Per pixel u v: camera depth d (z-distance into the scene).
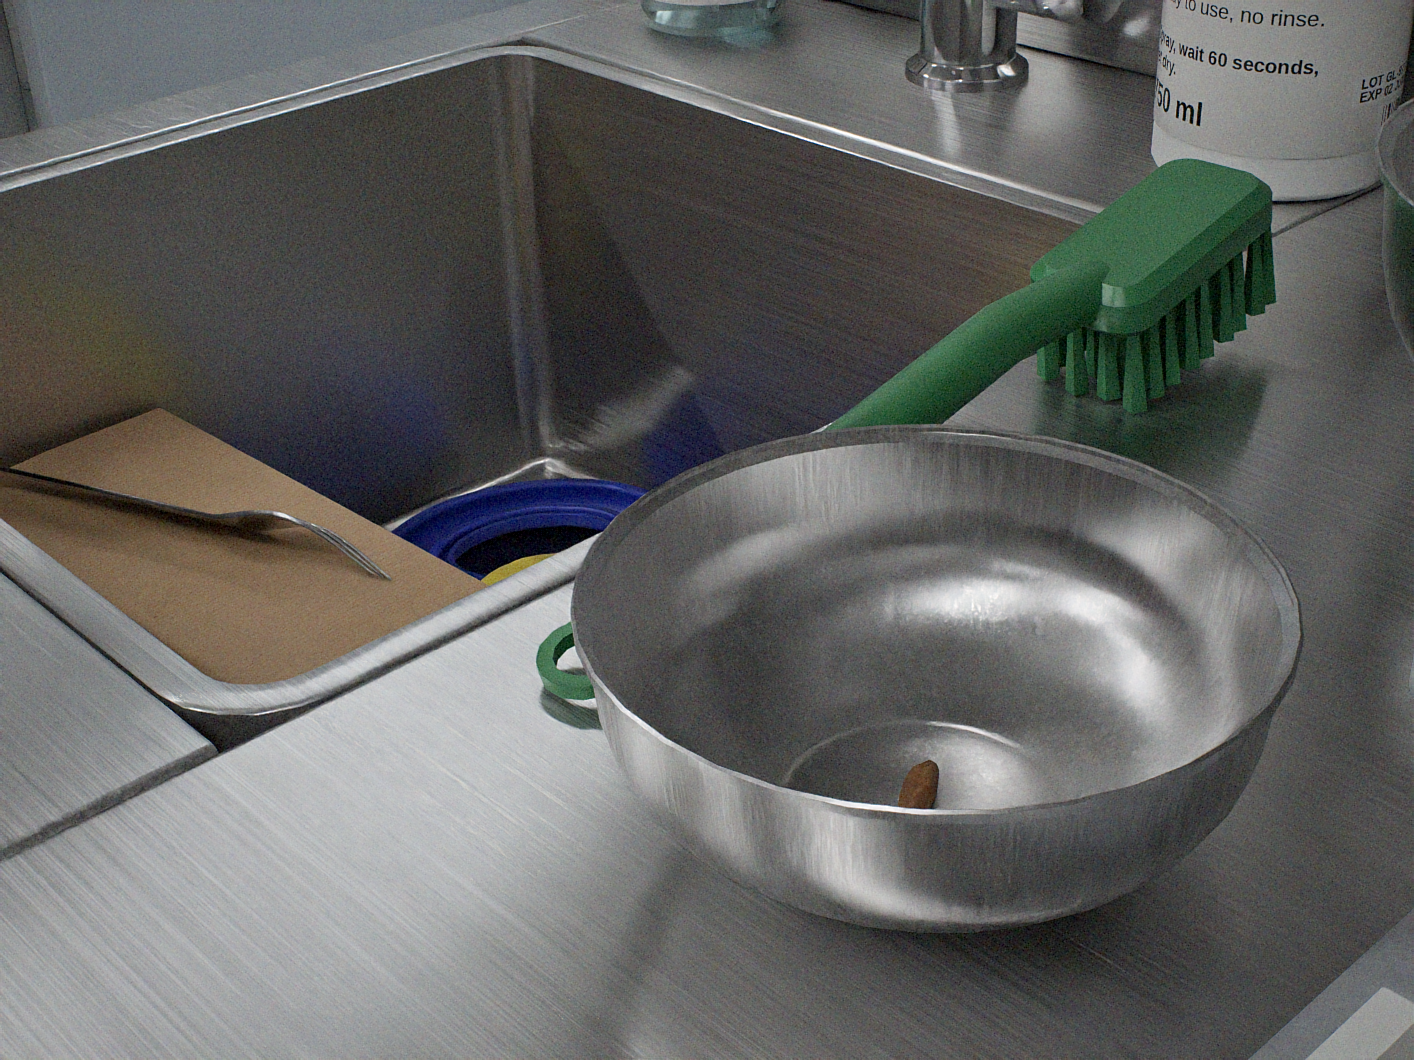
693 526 0.424
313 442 0.912
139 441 0.812
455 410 0.966
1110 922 0.379
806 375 0.843
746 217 0.834
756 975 0.369
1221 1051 0.348
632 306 0.917
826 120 0.803
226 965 0.376
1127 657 0.421
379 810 0.416
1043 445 0.431
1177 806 0.335
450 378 0.956
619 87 0.865
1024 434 0.432
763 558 0.439
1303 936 0.373
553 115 0.908
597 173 0.900
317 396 0.905
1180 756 0.394
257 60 2.287
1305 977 0.364
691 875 0.394
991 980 0.366
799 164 0.797
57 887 0.397
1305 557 0.494
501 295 0.960
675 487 0.420
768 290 0.841
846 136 0.791
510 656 0.465
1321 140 0.692
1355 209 0.699
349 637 0.682
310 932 0.383
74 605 0.493
